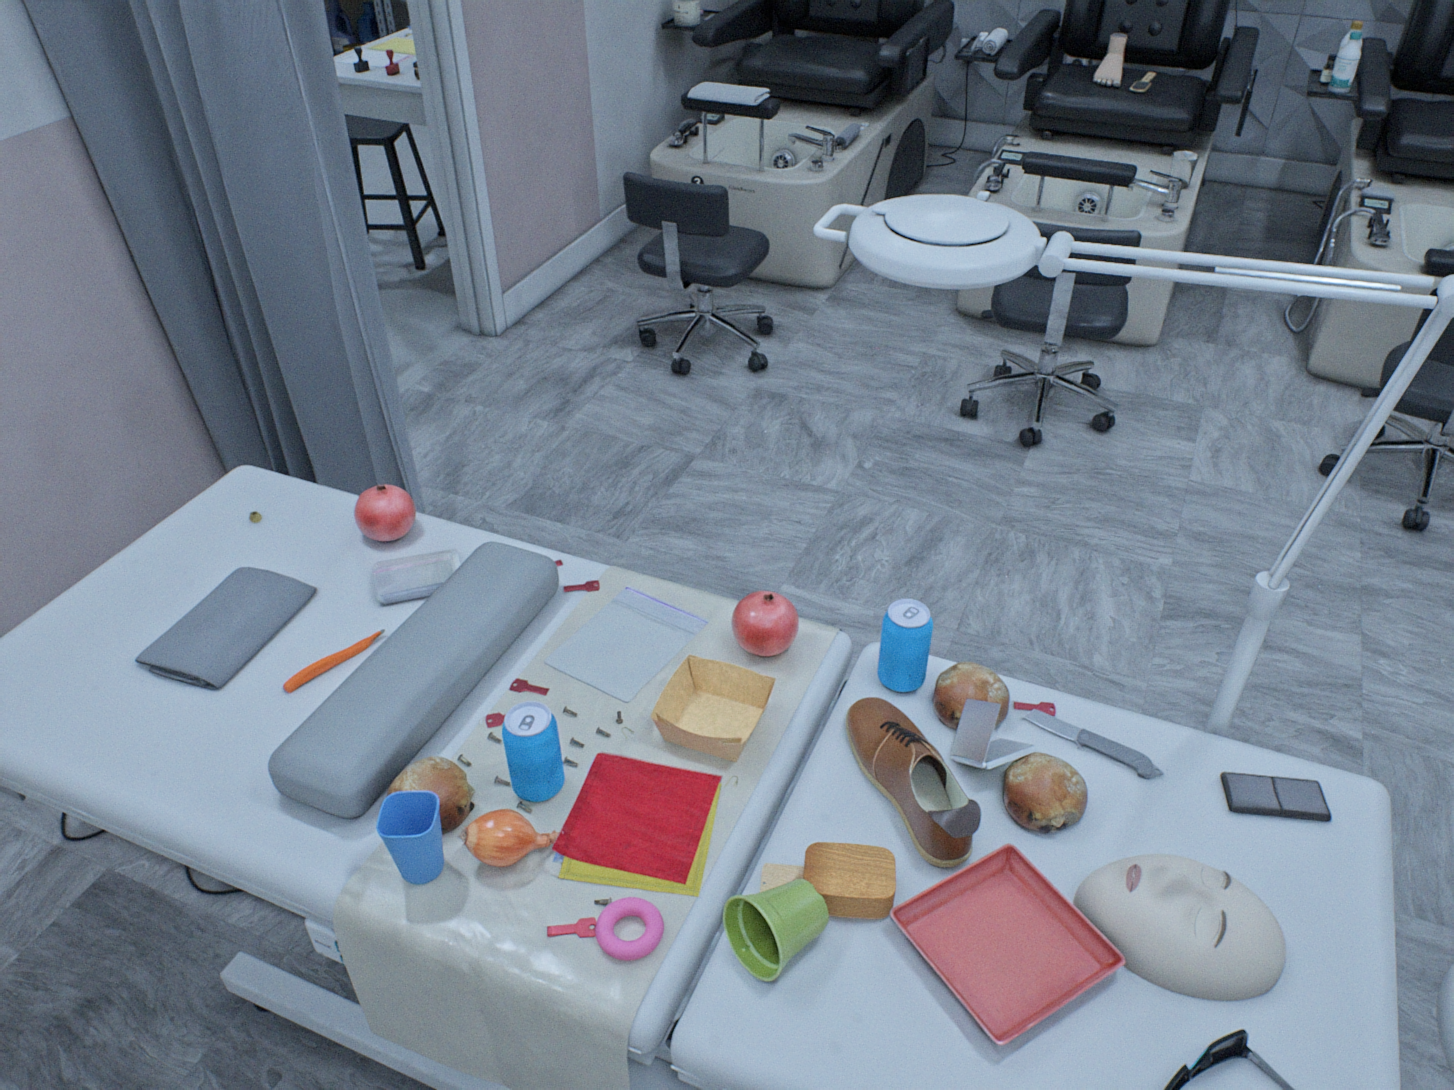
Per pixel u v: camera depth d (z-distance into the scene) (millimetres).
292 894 1306
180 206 2306
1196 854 1316
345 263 2188
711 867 1305
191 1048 1784
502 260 3615
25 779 1444
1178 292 3900
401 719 1396
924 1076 1111
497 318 3650
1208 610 2590
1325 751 2252
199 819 1366
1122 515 2882
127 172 2202
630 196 3161
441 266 4115
